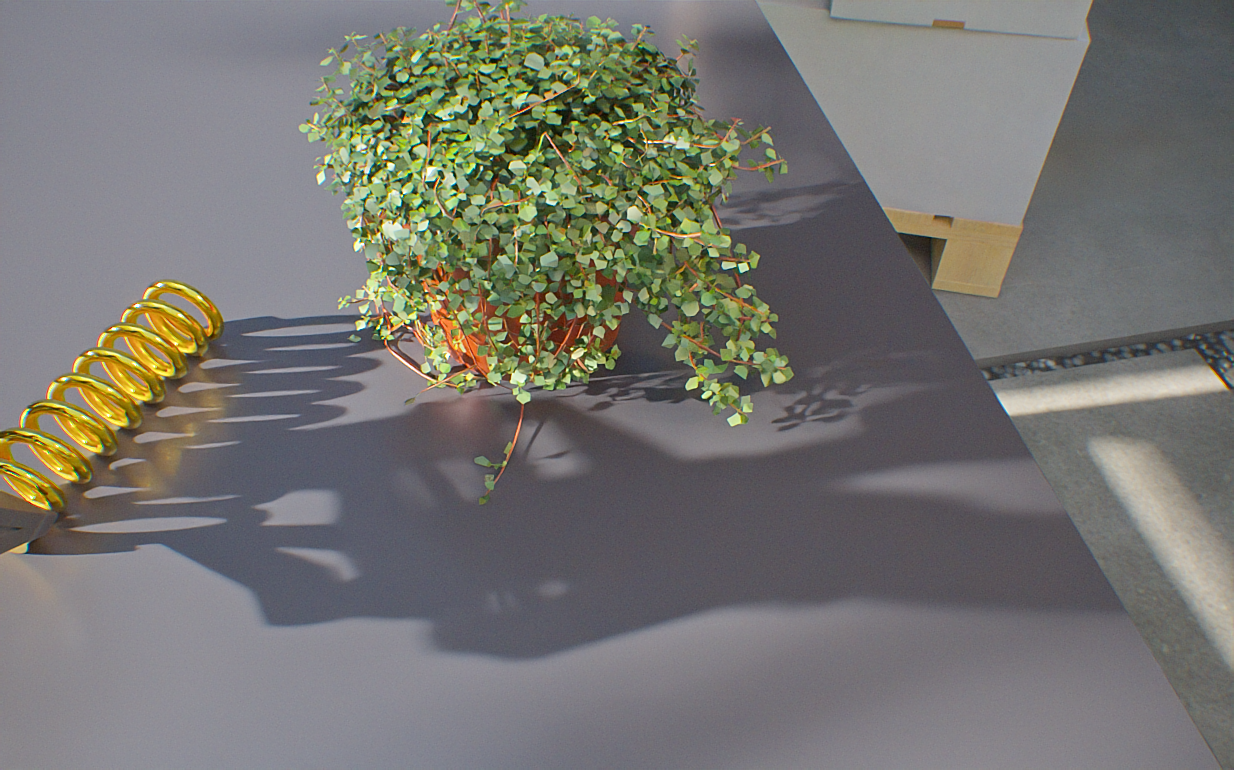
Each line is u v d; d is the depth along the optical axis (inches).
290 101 28.04
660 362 21.77
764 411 20.90
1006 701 16.84
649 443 20.31
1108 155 77.63
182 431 20.37
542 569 18.38
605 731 16.42
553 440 20.33
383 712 16.58
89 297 22.86
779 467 19.96
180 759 16.04
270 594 17.98
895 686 16.99
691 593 18.09
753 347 20.76
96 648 17.26
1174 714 16.73
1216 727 47.90
